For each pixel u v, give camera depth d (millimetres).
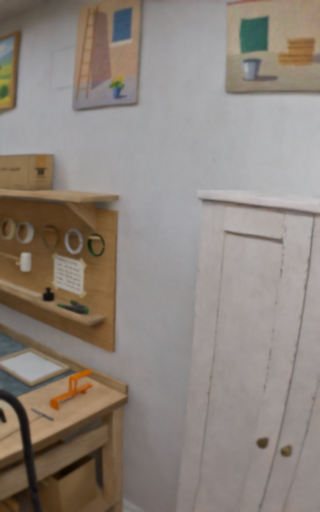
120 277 1726
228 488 1188
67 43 1734
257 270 1041
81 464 1905
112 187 1683
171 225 1532
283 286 994
